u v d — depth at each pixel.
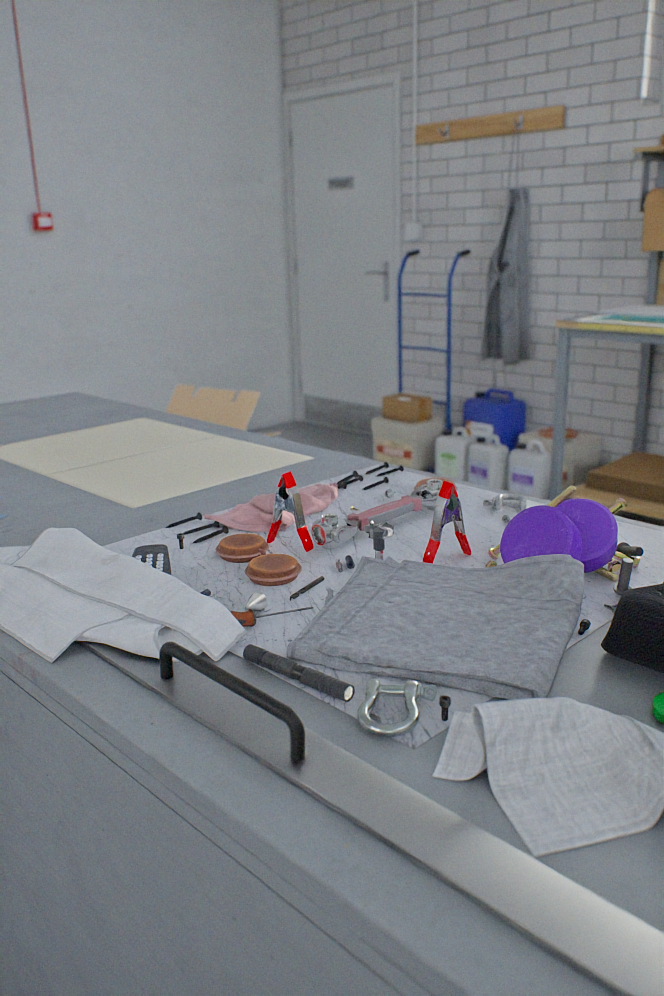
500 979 0.454
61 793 0.828
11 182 4.187
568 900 0.499
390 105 4.660
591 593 0.926
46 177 4.304
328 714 0.708
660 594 0.795
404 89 4.566
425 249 4.716
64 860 0.868
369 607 0.871
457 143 4.406
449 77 4.348
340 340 5.370
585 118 3.883
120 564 0.941
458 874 0.520
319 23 4.885
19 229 4.261
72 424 1.842
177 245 4.921
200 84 4.815
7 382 4.376
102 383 4.761
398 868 0.535
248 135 5.114
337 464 1.471
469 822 0.573
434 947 0.475
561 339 3.361
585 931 0.476
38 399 2.141
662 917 0.492
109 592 0.894
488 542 1.084
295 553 1.063
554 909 0.492
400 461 4.550
